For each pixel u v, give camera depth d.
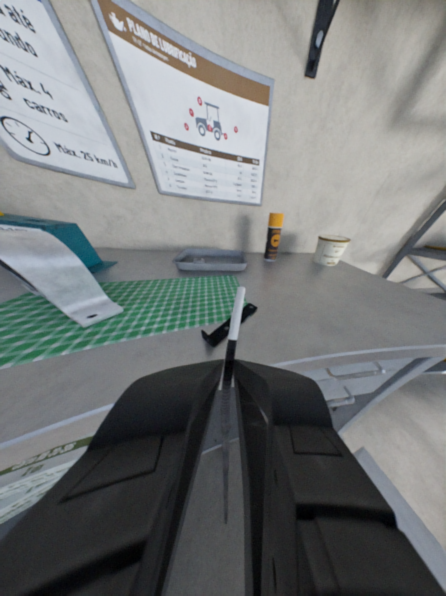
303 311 0.334
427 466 0.811
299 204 0.676
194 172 0.531
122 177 0.508
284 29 0.458
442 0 0.523
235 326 0.107
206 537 0.604
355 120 0.579
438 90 0.609
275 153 0.562
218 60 0.445
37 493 0.551
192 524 0.618
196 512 0.631
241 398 0.081
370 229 0.842
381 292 0.451
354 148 0.619
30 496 0.545
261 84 0.477
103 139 0.469
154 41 0.421
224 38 0.441
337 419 0.743
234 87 0.467
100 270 0.424
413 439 0.873
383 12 0.497
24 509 0.567
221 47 0.444
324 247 0.610
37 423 0.165
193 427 0.066
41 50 0.413
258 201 0.623
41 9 0.398
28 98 0.435
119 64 0.426
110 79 0.437
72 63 0.420
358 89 0.545
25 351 0.222
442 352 0.303
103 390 0.181
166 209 0.576
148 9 0.412
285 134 0.544
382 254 0.968
